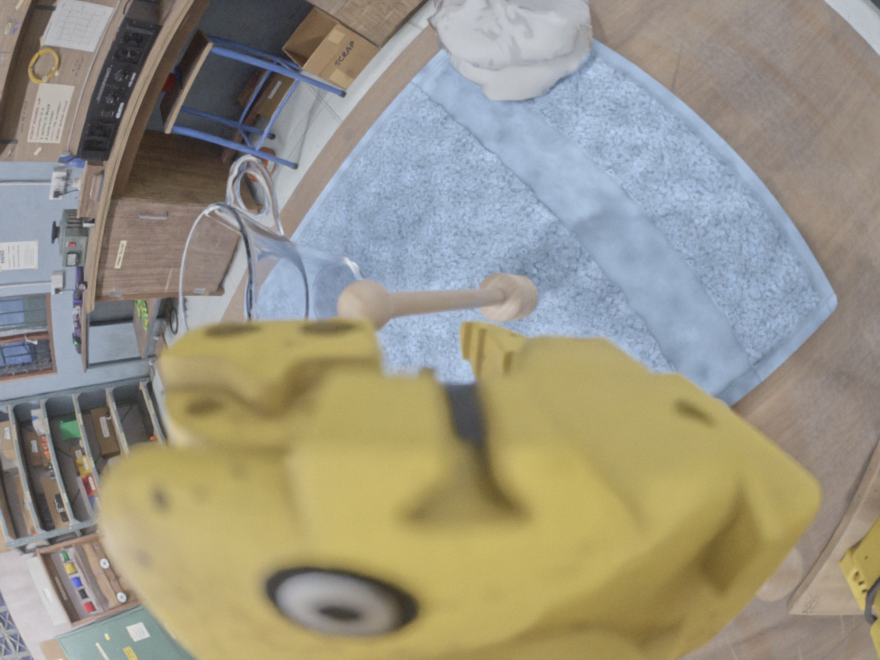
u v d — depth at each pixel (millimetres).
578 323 159
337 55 1118
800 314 104
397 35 1155
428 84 184
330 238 230
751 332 118
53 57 551
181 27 622
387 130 201
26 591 890
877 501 67
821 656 65
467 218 181
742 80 104
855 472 85
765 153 106
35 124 705
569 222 156
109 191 855
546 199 160
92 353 2120
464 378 190
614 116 138
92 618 1227
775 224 107
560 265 160
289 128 1495
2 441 1283
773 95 96
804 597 85
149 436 2785
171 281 1463
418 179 193
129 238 1100
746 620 111
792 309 106
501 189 171
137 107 711
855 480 85
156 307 1887
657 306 140
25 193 896
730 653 112
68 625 1044
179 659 1439
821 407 101
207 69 1266
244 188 1560
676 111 123
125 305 2097
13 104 518
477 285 182
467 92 173
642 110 131
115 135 758
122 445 2319
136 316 2136
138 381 2771
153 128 1316
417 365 204
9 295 1130
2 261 966
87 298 1085
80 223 1040
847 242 88
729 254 121
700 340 131
